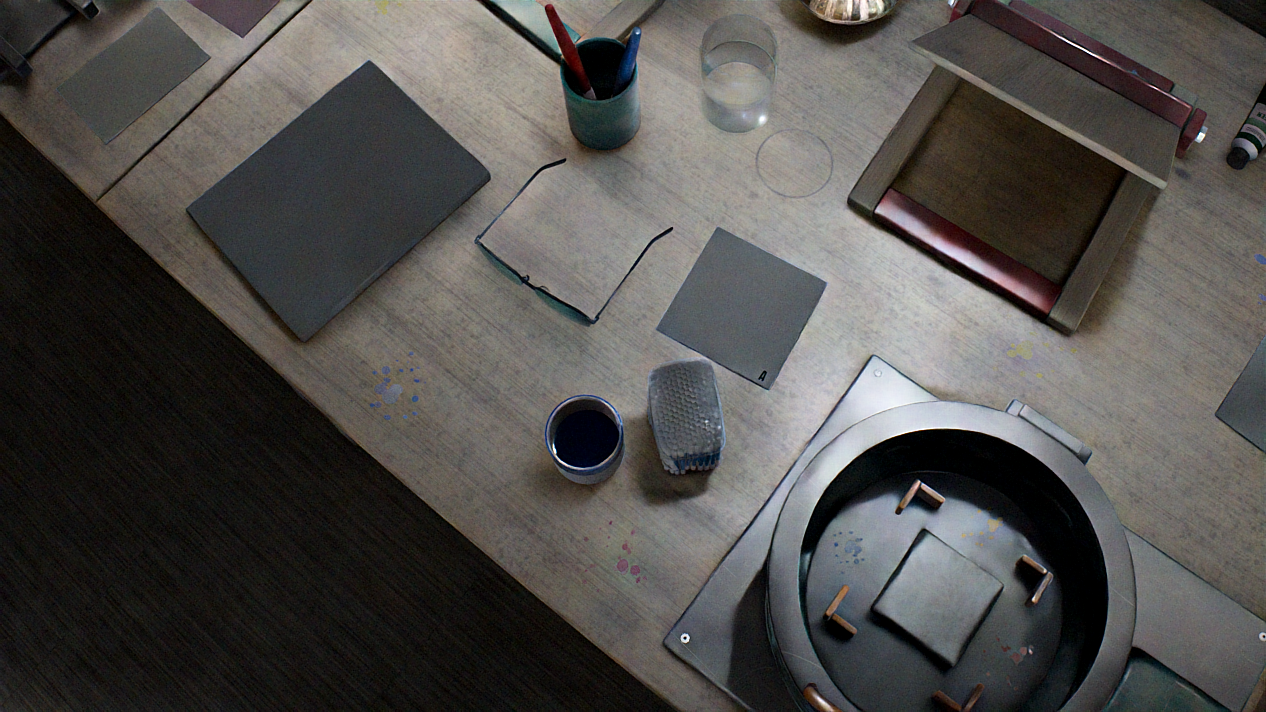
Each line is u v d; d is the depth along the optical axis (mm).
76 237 2238
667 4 1417
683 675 1048
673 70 1371
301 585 1922
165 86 1358
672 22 1404
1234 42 1391
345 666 1858
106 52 1382
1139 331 1211
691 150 1319
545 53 1383
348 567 1938
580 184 1298
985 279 1226
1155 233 1267
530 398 1179
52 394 2080
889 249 1260
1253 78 1365
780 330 1212
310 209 1263
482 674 1855
